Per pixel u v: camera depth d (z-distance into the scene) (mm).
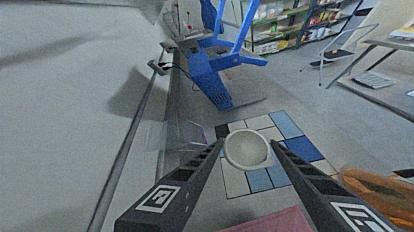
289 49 2659
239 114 534
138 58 540
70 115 220
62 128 202
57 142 189
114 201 218
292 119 463
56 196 163
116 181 221
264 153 170
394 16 1623
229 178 352
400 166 845
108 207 194
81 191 187
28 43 215
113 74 361
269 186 320
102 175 220
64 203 167
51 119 195
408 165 841
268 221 273
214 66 291
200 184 73
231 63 299
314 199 53
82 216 176
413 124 1033
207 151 111
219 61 282
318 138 391
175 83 774
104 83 317
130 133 301
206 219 295
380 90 1132
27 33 220
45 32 248
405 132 999
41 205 150
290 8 2106
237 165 114
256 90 611
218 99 441
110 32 446
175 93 690
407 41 777
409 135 977
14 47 196
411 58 1676
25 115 173
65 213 163
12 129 157
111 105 305
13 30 205
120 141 281
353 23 2011
